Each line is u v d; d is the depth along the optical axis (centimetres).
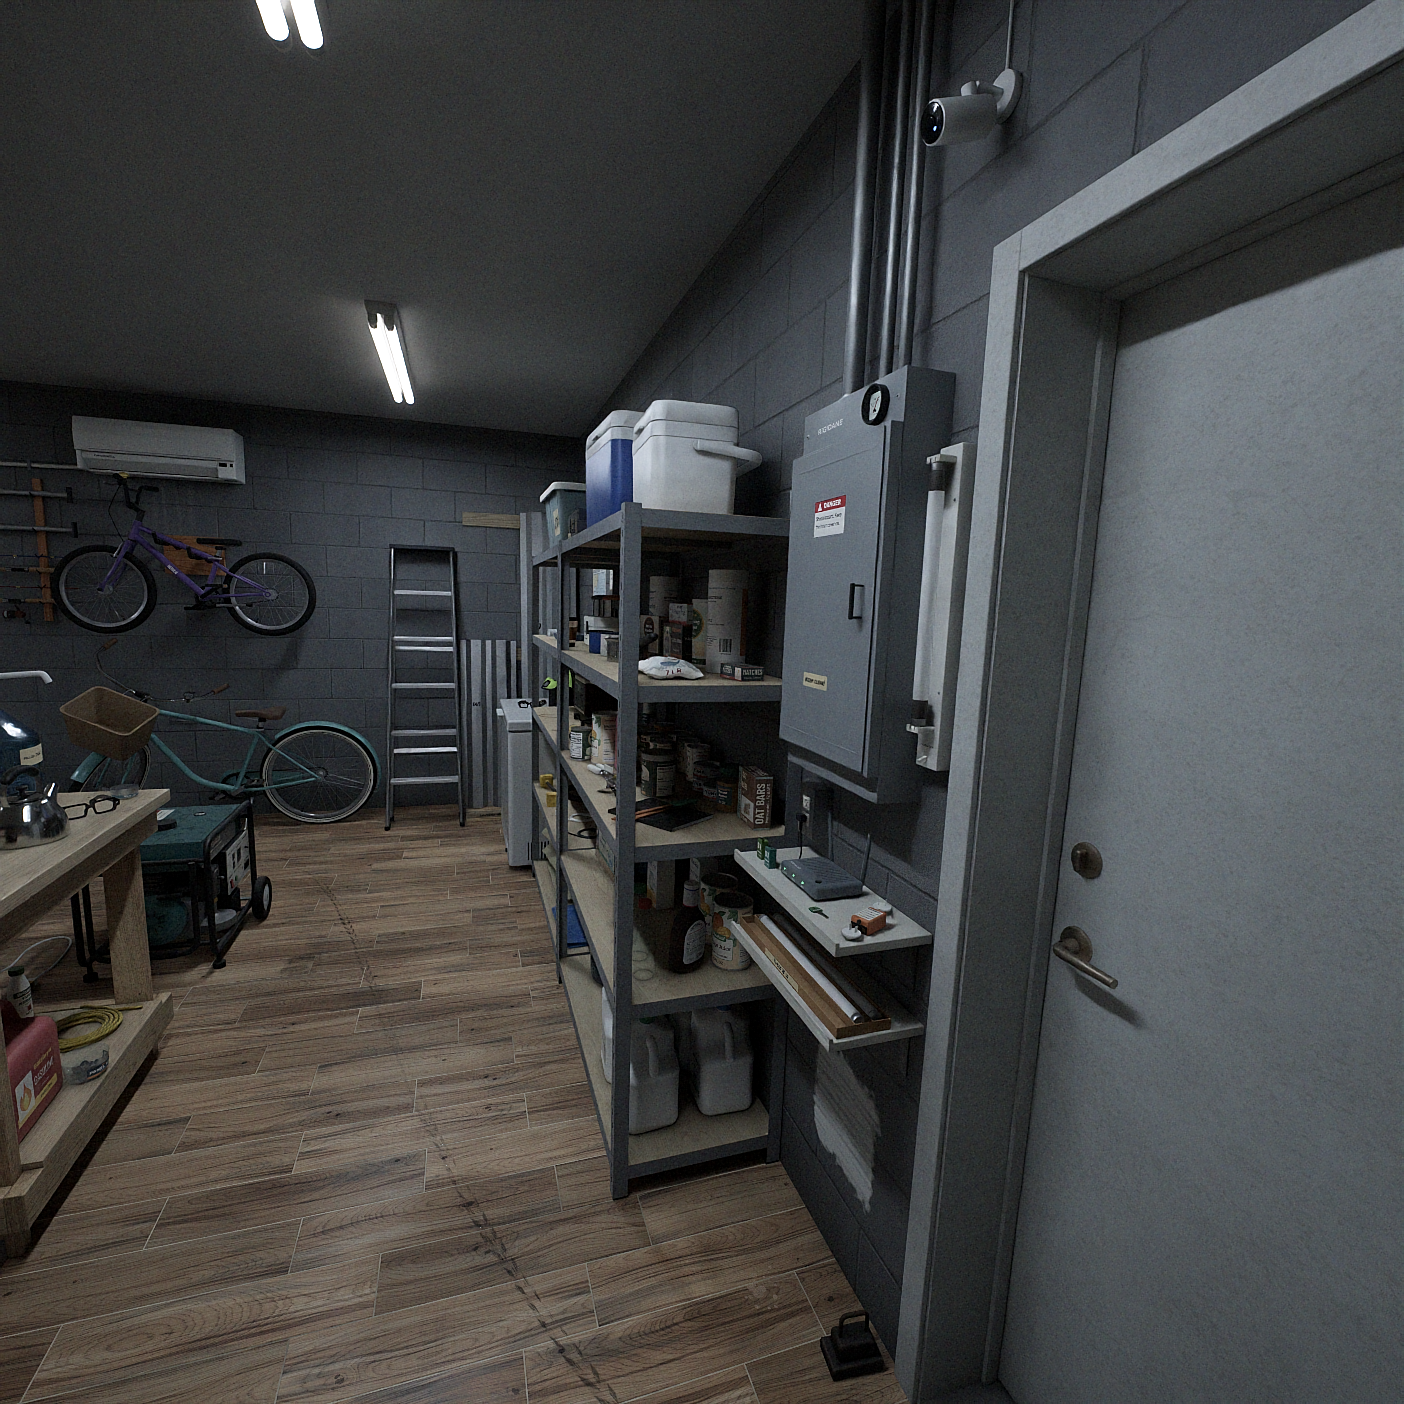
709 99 158.8
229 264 247.0
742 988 178.9
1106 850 111.9
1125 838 108.6
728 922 185.4
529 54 147.0
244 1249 158.7
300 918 322.4
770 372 189.8
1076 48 94.0
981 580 111.6
